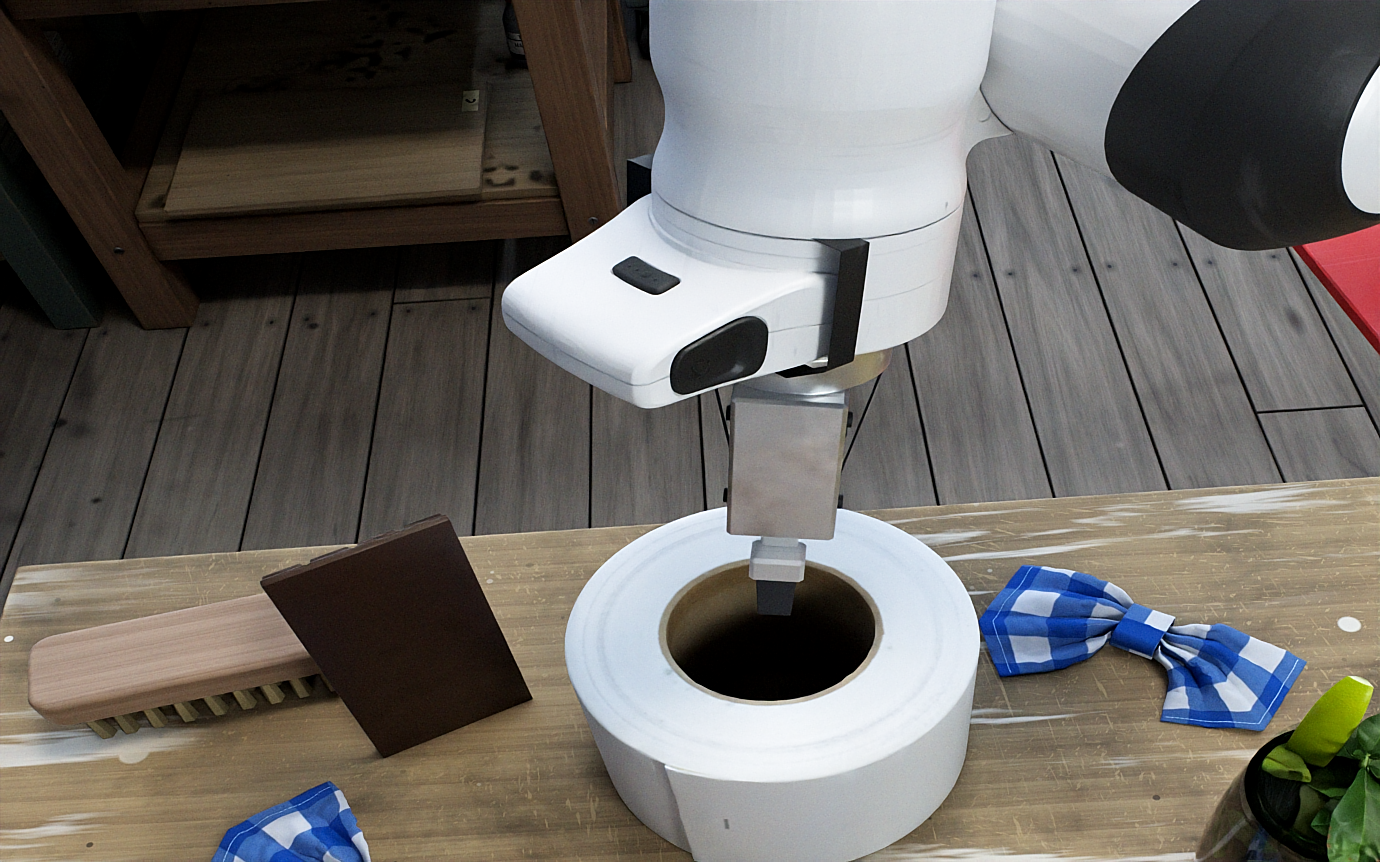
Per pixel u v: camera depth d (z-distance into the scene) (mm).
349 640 583
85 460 1998
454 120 2082
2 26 1712
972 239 2250
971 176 2359
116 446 2014
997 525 742
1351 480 755
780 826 573
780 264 410
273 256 2282
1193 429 1965
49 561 1879
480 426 2016
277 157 2037
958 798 639
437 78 2199
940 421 1991
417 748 665
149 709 666
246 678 655
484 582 729
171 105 2210
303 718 678
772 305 408
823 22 357
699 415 2020
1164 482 1904
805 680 683
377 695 621
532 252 2266
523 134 2093
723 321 402
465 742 667
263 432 2023
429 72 2211
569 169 1957
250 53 2265
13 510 1940
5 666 704
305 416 2040
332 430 2020
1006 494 1899
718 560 602
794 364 427
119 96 2363
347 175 2002
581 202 2009
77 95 1868
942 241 426
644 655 572
